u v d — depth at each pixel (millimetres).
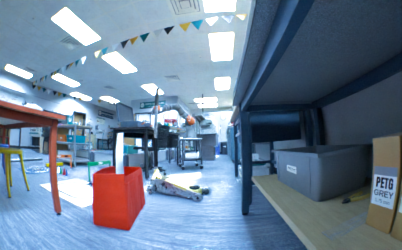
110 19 2213
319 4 188
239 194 1255
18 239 194
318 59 391
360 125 508
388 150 138
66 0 1412
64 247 323
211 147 4218
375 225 121
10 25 1105
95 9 1860
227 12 2340
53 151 622
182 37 3086
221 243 552
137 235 586
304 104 897
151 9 2179
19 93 3111
